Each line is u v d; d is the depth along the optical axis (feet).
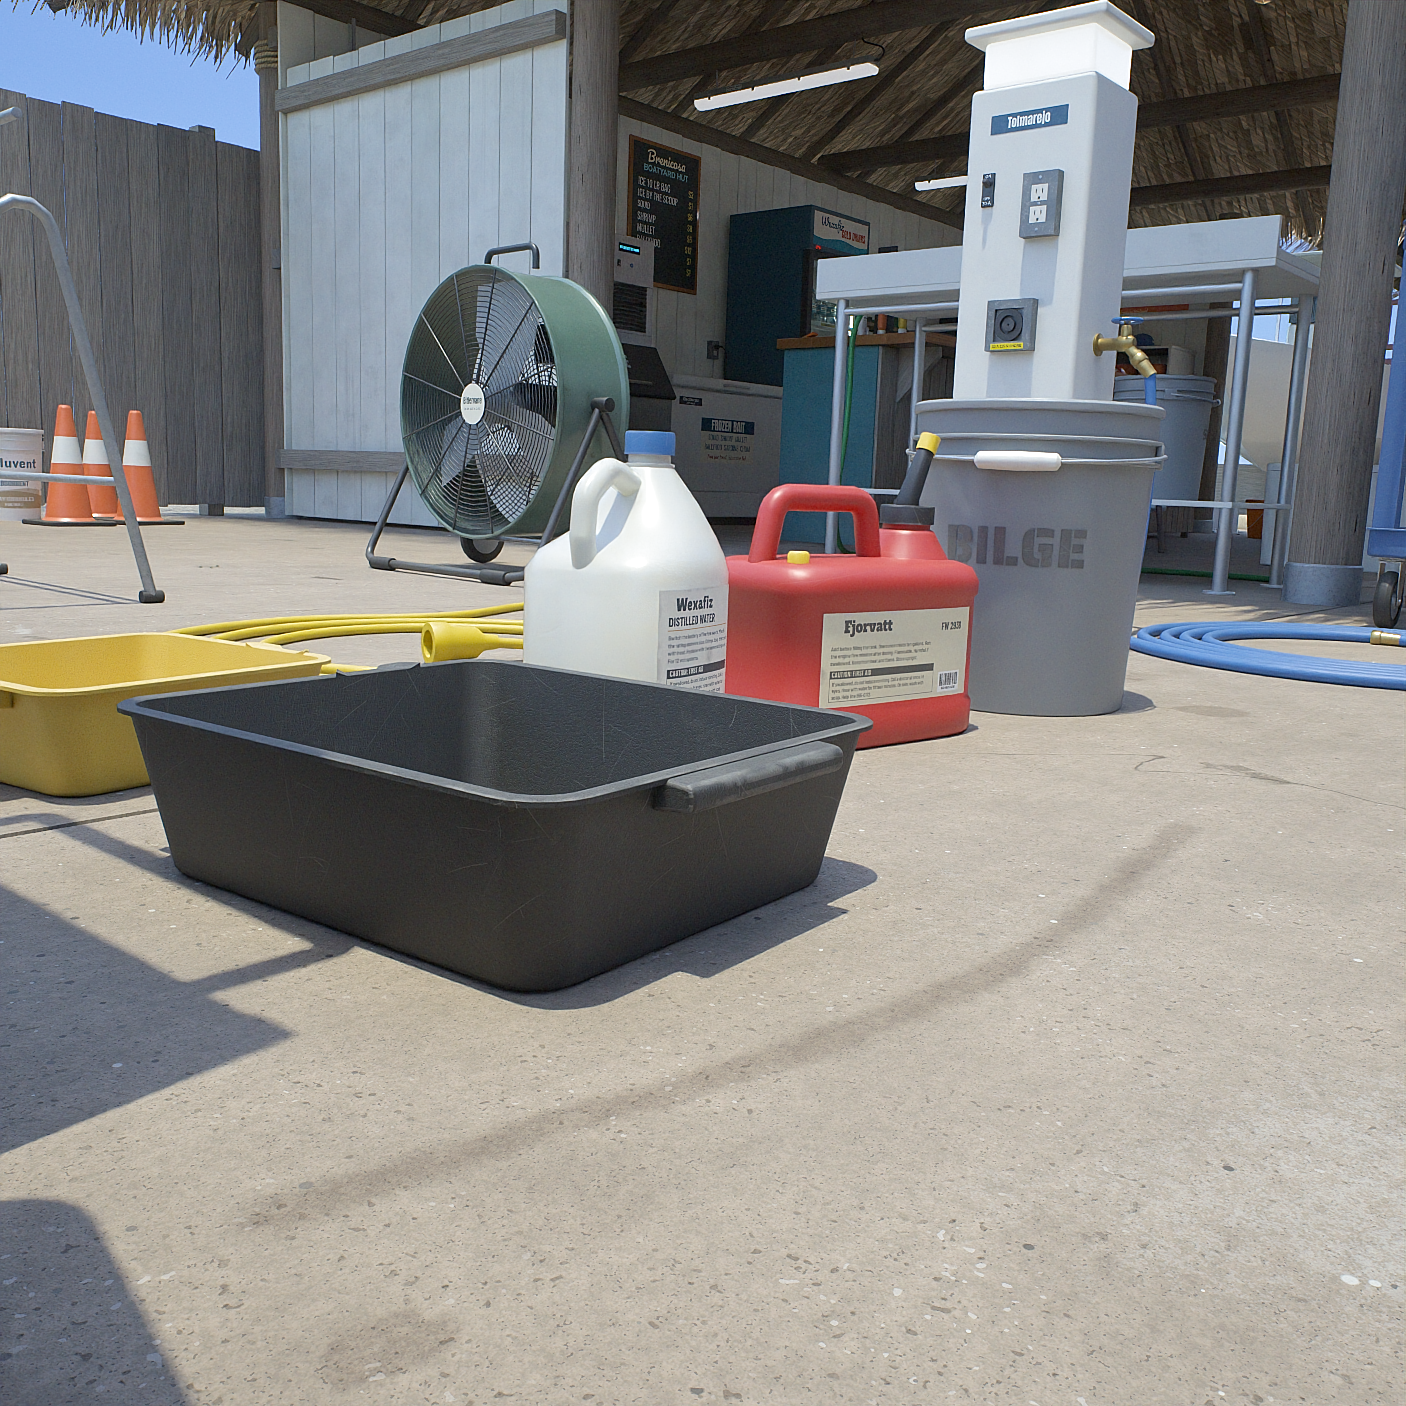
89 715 3.257
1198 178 33.665
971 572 4.575
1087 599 5.010
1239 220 11.570
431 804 2.154
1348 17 10.783
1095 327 8.321
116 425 20.086
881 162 31.000
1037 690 5.061
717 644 3.781
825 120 31.168
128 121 19.626
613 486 3.689
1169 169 34.199
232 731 2.441
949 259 13.432
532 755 3.396
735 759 2.368
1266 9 29.043
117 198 19.646
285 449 20.925
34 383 19.103
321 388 20.460
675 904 2.387
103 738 3.312
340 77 19.044
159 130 19.992
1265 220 11.431
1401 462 8.900
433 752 3.372
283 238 20.572
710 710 3.076
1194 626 8.279
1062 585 4.976
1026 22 8.077
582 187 16.368
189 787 2.602
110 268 19.704
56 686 4.023
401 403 11.530
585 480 3.566
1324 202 33.183
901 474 19.608
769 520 4.232
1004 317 8.349
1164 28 30.544
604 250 16.530
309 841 2.400
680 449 24.840
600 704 3.272
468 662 3.474
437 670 3.392
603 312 10.603
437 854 2.182
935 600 4.435
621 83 25.606
